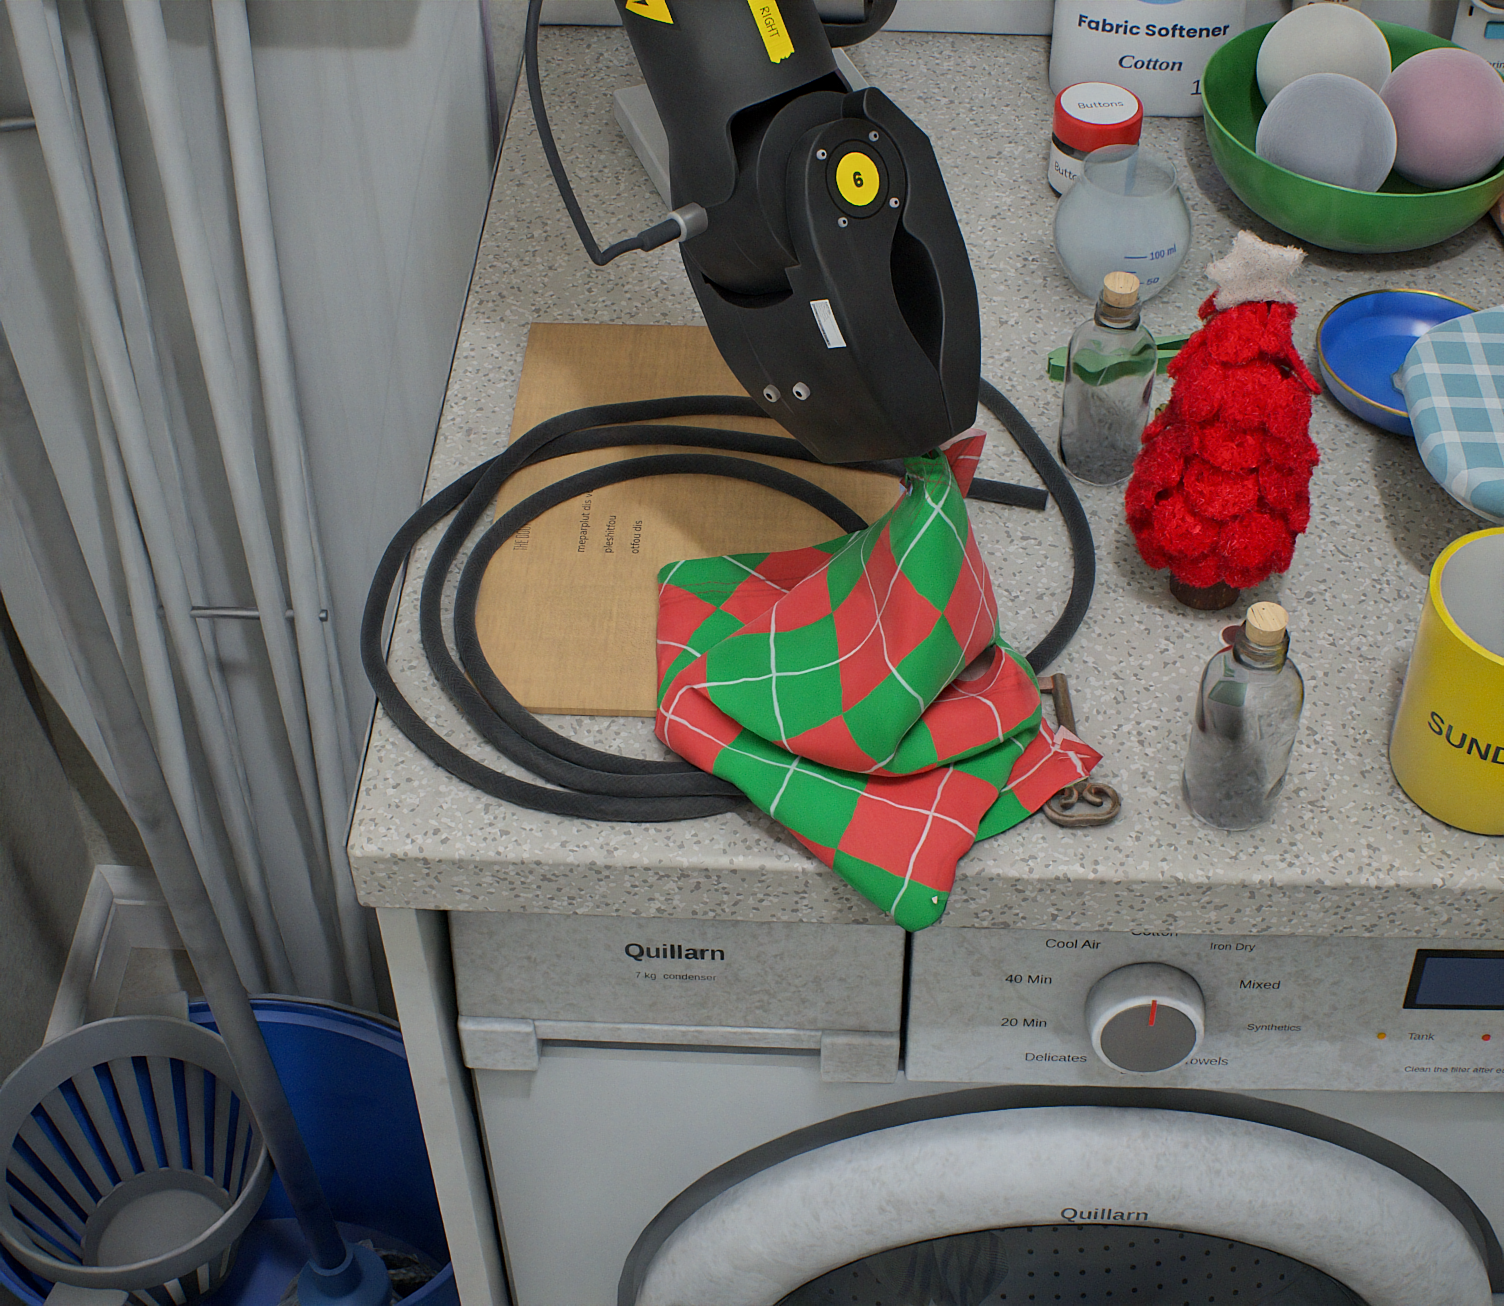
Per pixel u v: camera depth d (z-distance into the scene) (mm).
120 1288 1440
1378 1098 1043
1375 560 990
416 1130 1642
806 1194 1069
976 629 876
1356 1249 1060
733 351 830
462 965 995
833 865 862
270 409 1381
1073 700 932
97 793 1837
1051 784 887
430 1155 1074
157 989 1931
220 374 1324
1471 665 824
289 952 1825
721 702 883
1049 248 1150
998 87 1256
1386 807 891
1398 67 1123
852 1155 1061
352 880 897
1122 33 1199
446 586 980
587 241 769
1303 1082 1016
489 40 1294
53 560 1060
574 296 1122
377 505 1511
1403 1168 1103
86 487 1511
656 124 1197
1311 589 977
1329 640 956
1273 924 887
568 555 986
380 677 930
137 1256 1598
